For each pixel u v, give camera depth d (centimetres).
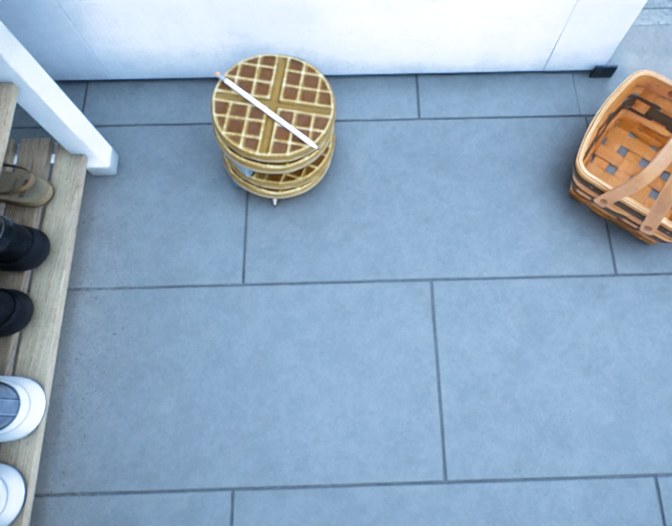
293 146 71.8
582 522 72.0
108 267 83.4
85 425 75.7
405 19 81.8
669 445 75.3
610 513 72.3
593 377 78.3
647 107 86.9
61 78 92.7
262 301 81.8
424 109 93.2
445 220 86.3
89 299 81.8
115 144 90.6
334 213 86.6
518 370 78.6
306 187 81.1
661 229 75.5
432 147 90.8
